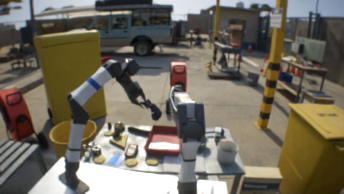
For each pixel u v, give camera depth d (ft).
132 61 2.828
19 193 4.619
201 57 26.540
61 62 7.415
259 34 37.481
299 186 3.980
